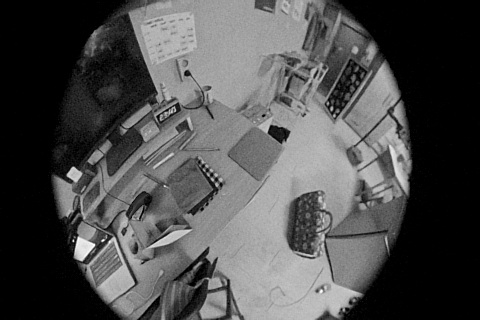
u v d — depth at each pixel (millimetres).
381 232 309
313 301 567
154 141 410
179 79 531
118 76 219
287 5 553
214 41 508
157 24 254
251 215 1052
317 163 1333
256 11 486
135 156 368
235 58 715
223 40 540
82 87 133
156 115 393
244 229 990
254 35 657
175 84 533
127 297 185
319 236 670
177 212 383
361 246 430
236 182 445
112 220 329
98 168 334
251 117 950
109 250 252
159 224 356
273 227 994
